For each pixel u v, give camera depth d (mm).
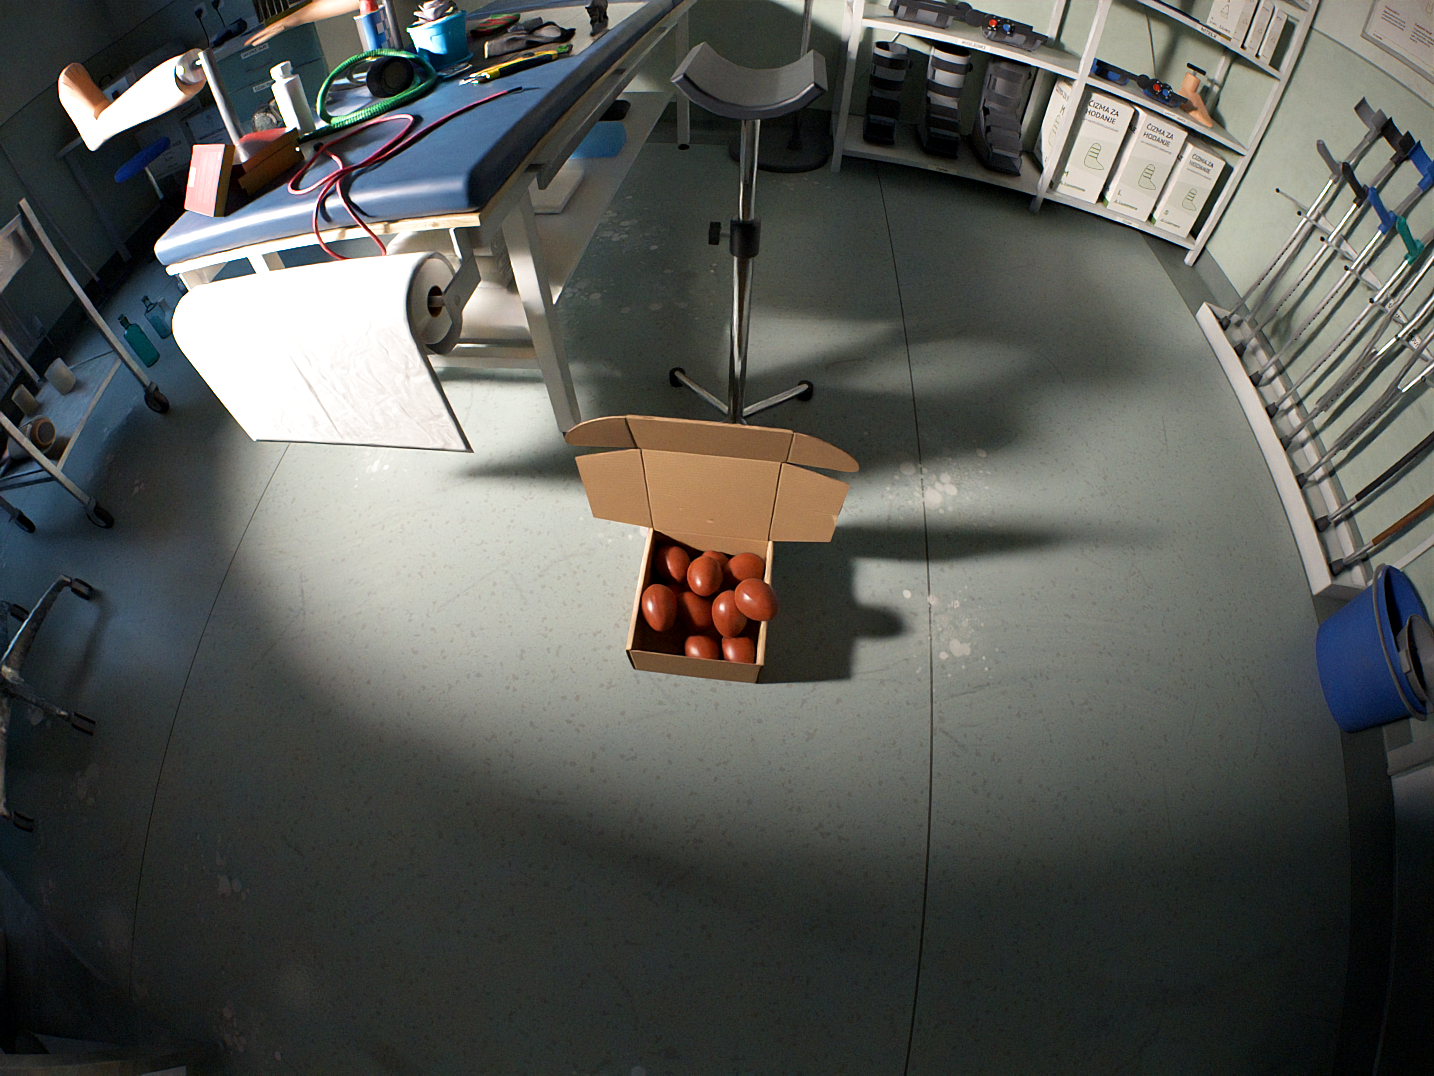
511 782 874
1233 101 1300
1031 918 763
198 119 1573
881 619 1026
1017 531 1122
